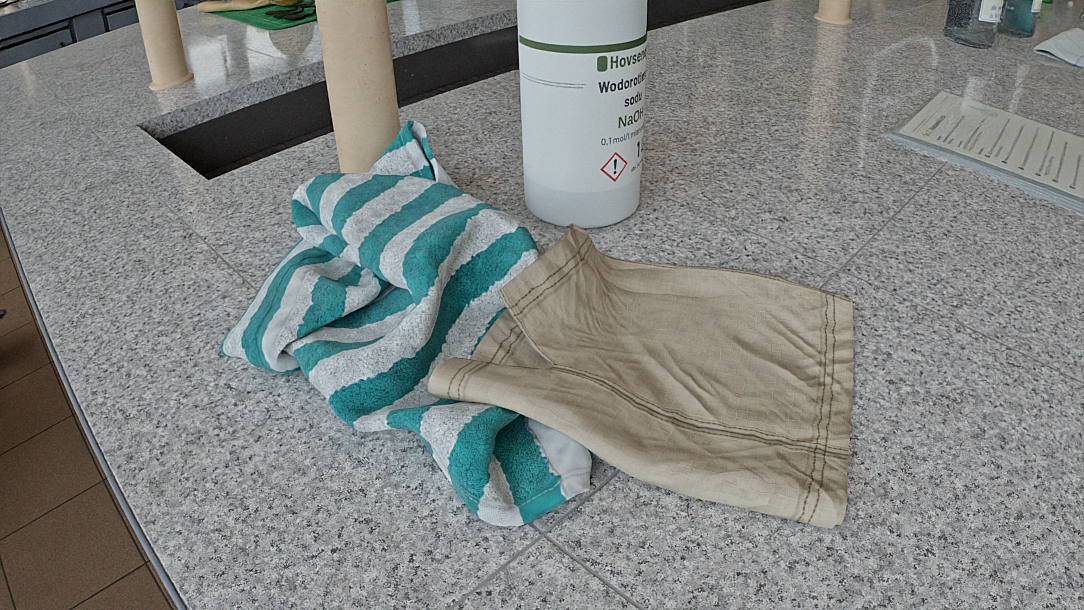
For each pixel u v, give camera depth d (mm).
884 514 311
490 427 328
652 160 636
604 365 386
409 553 305
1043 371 386
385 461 351
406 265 386
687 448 343
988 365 394
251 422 374
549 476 325
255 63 974
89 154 727
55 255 536
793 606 276
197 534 310
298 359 387
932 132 694
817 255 500
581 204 520
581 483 321
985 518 302
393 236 420
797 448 342
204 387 397
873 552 294
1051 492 309
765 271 484
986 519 301
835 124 715
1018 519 299
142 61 1071
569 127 486
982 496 313
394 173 538
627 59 466
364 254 416
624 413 356
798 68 880
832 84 828
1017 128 721
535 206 541
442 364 360
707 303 451
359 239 427
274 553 304
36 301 479
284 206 584
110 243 547
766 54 930
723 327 430
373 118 546
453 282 413
